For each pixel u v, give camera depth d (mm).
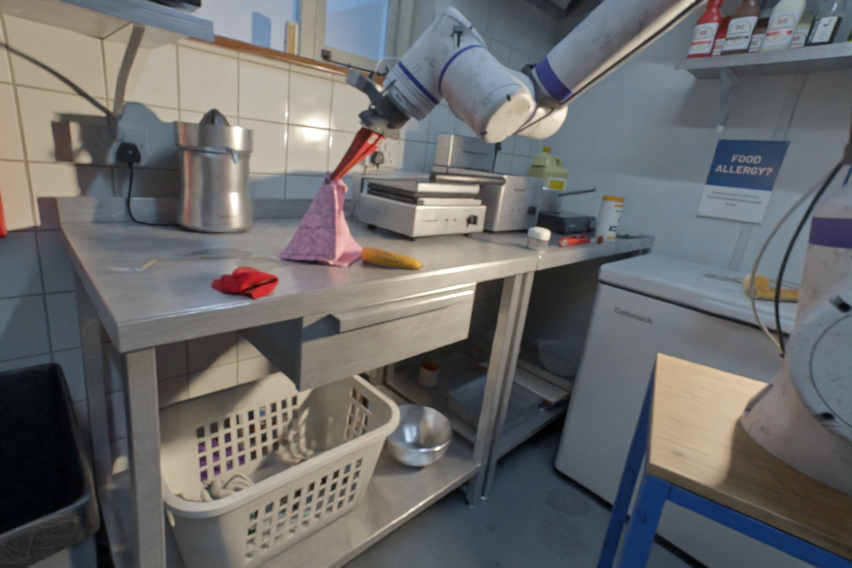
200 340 1285
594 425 1488
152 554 675
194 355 1284
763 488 493
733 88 1619
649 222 1877
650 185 1858
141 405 601
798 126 1507
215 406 1124
